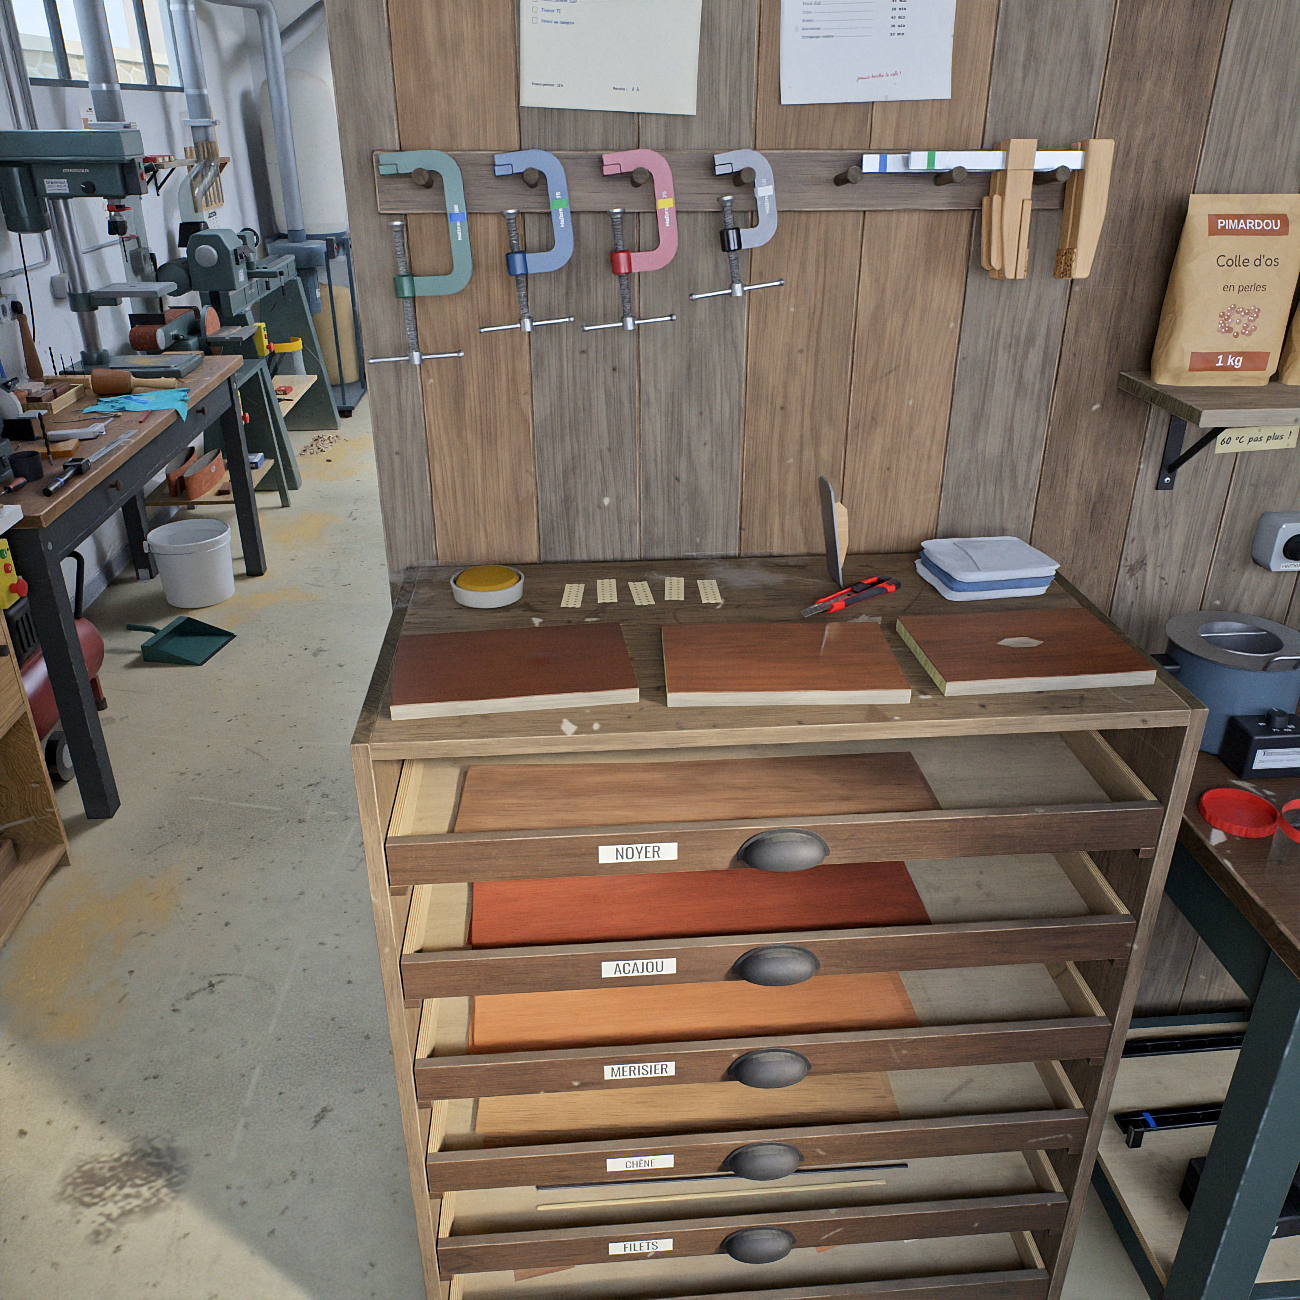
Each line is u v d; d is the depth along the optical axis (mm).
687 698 1168
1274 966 1218
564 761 1400
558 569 1523
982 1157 1624
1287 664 1397
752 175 1276
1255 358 1401
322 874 2672
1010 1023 1366
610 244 1389
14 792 2601
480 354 1435
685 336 1446
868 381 1492
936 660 1232
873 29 1308
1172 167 1404
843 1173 1600
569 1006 1450
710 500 1548
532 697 1159
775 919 1362
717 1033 1408
